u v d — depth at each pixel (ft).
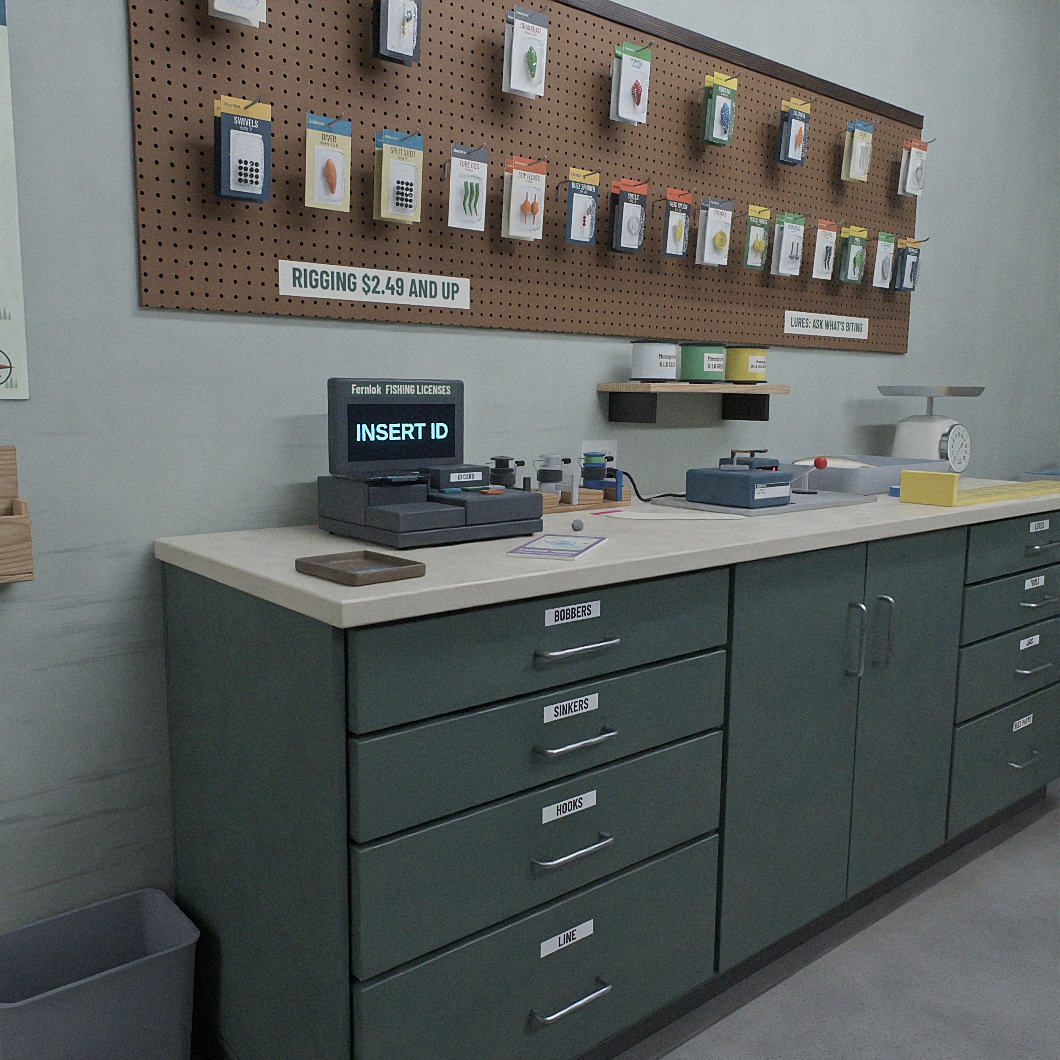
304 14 5.617
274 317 5.757
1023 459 12.433
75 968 5.343
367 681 4.047
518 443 7.061
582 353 7.363
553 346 7.170
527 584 4.466
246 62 5.433
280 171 5.631
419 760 4.266
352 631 4.011
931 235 10.387
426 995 4.443
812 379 9.298
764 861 6.075
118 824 5.503
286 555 4.884
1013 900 7.542
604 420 7.591
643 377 7.303
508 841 4.661
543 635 4.656
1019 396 12.158
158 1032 5.021
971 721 7.757
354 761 4.086
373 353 6.211
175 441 5.465
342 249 5.939
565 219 7.047
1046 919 7.274
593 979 5.168
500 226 6.682
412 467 5.911
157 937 5.552
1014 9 10.979
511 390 6.964
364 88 5.912
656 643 5.187
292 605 4.165
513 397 6.983
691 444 8.282
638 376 7.331
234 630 4.734
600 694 4.955
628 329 7.582
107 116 5.048
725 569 5.495
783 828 6.170
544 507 6.590
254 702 4.624
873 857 6.956
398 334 6.313
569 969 5.039
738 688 5.699
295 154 5.678
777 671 5.933
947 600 7.233
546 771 4.771
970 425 11.424
